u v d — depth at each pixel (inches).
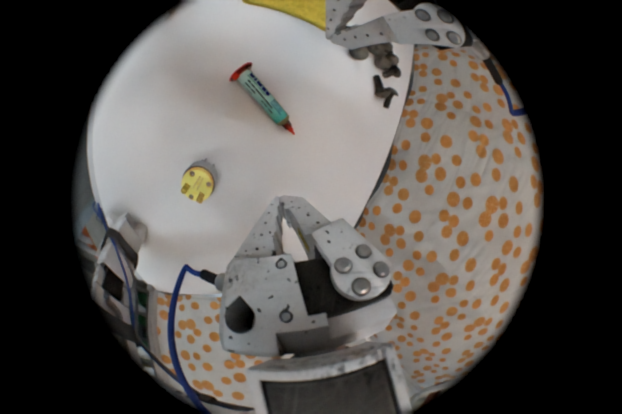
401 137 9.81
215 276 2.16
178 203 5.35
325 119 6.95
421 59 5.22
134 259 2.38
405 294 8.69
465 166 5.12
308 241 2.55
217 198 6.48
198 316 7.46
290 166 7.61
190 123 3.99
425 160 8.27
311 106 6.20
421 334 5.44
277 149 6.75
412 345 5.73
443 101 5.60
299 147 7.24
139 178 3.35
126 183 2.78
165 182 4.47
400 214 10.58
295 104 5.82
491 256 2.71
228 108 4.56
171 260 6.37
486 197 3.67
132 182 3.08
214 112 4.34
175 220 5.60
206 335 6.19
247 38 2.72
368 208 13.37
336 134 7.78
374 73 6.14
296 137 6.85
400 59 5.76
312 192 9.33
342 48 4.51
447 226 6.92
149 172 3.67
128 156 2.41
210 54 2.50
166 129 3.39
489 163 3.12
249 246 2.50
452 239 6.32
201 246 7.29
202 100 3.73
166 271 6.40
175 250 6.30
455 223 6.33
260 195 7.68
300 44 3.83
